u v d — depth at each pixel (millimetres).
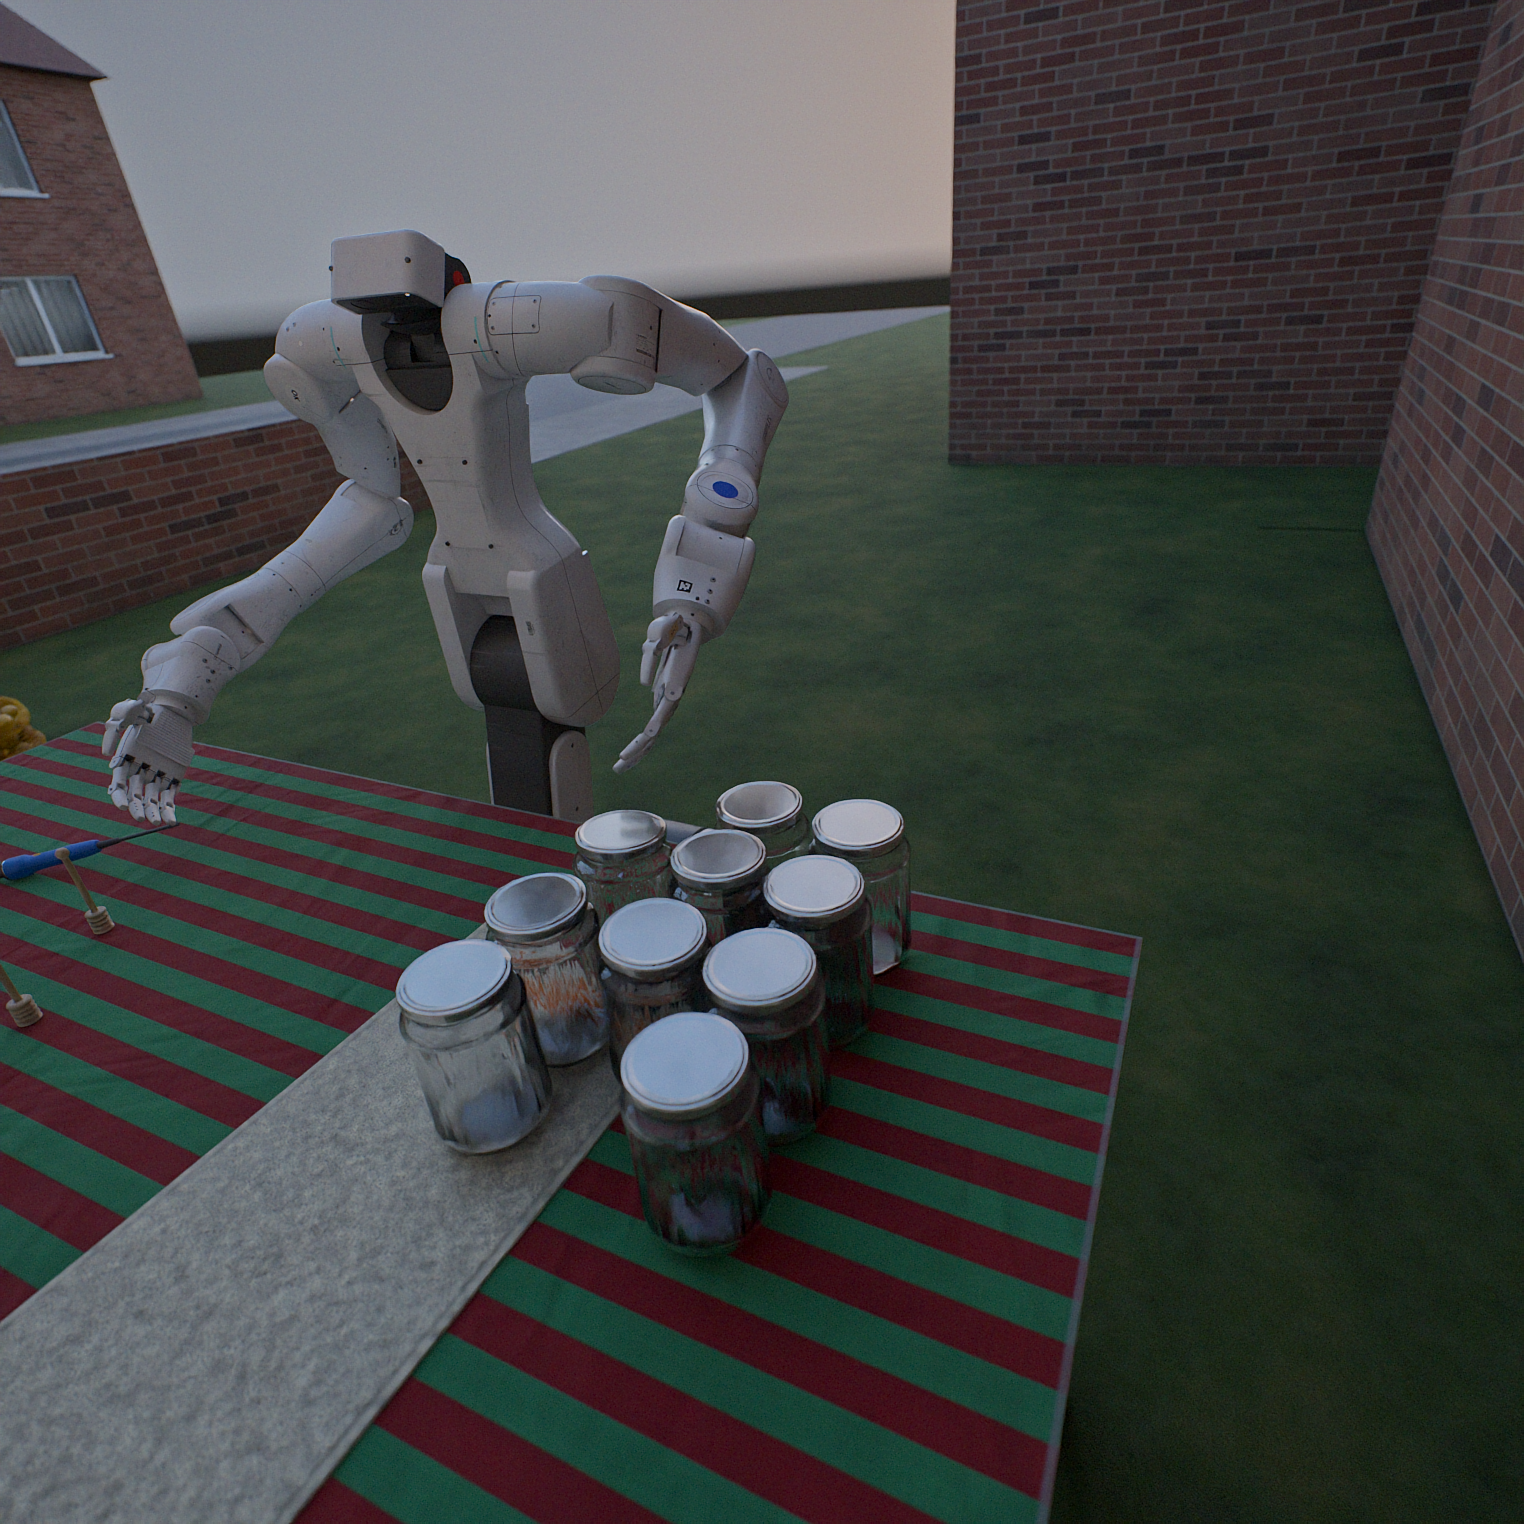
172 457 5150
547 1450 536
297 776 1339
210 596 1257
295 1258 653
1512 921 1988
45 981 959
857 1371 561
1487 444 2733
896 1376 556
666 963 677
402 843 1151
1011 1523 489
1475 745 2406
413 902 1036
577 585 1237
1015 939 903
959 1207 652
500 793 1355
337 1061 820
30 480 4561
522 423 1138
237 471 5499
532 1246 651
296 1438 550
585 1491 516
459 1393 567
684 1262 631
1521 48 3146
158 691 1147
